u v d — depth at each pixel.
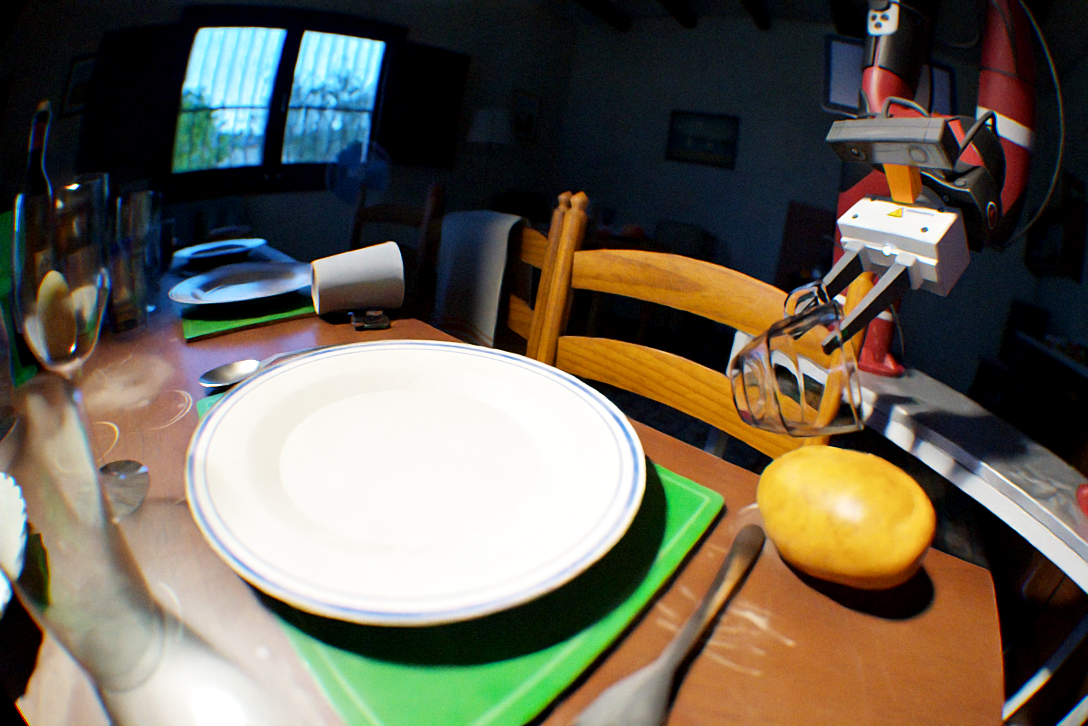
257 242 0.789
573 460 0.222
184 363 0.275
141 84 0.976
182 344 0.308
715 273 0.474
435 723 0.093
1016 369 1.308
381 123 2.441
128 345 0.277
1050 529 0.192
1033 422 1.007
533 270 3.262
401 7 2.140
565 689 0.118
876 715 0.093
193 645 0.085
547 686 0.114
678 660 0.125
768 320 0.444
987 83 0.255
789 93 2.539
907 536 0.123
